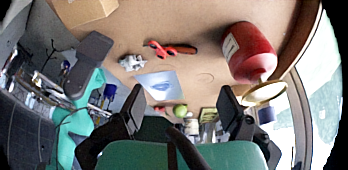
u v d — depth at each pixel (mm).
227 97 85
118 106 4365
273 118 189
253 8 125
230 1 132
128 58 271
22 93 2316
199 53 273
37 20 553
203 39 229
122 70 374
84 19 131
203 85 425
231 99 81
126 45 265
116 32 225
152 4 163
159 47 241
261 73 136
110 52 289
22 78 1541
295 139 163
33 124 2742
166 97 568
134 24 206
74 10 108
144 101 113
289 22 99
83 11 116
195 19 186
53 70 1971
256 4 114
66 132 321
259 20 142
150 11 178
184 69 343
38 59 1439
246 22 154
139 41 252
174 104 667
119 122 69
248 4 122
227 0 132
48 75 2279
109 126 72
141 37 240
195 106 676
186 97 551
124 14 182
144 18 193
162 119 3885
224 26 186
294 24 92
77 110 389
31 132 2294
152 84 451
